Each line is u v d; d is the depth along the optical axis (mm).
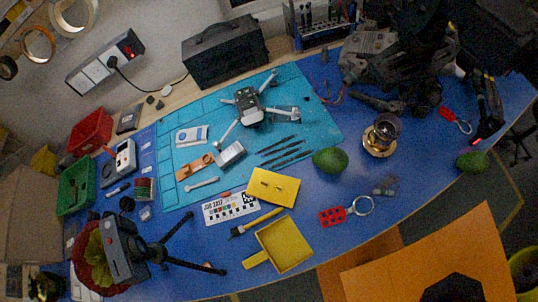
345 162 415
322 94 597
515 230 746
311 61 672
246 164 521
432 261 301
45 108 505
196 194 498
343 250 389
